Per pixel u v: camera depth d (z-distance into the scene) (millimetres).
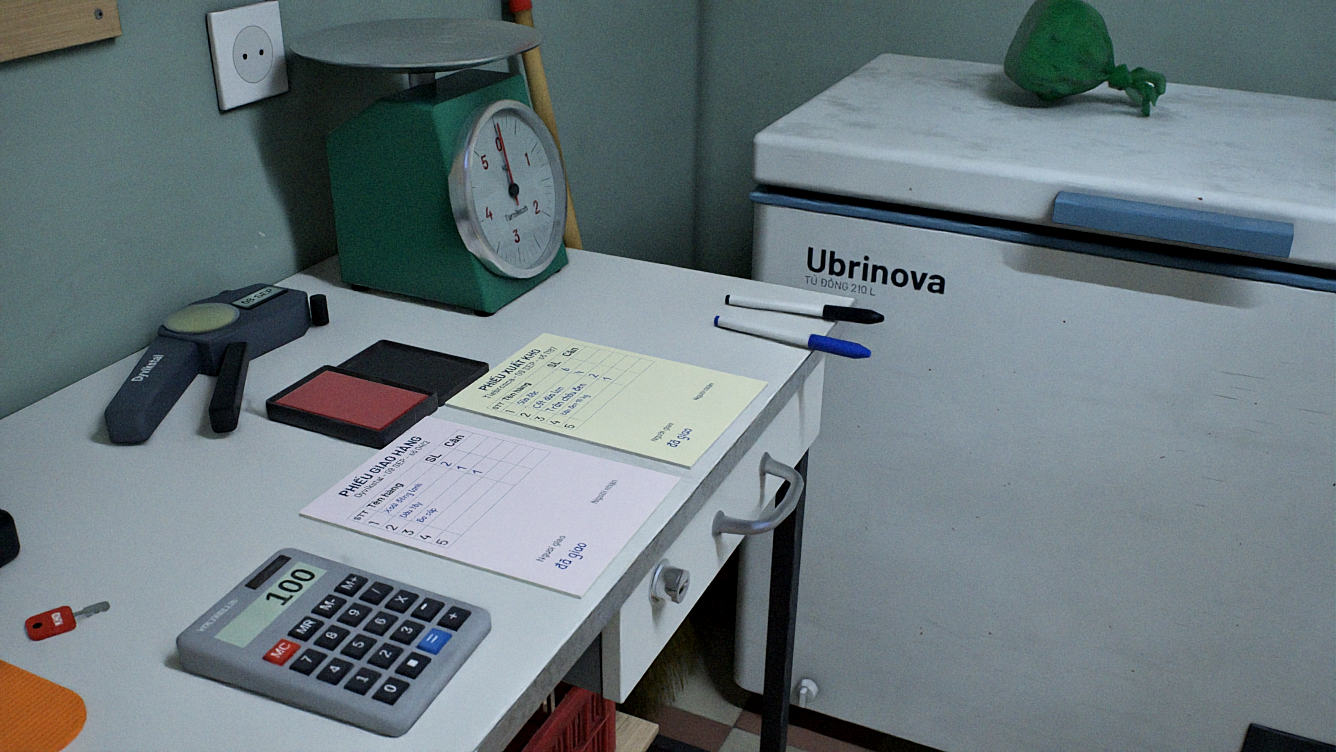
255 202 1094
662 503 789
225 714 603
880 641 1516
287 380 949
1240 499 1236
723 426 879
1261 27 1587
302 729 594
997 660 1450
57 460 831
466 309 1082
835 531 1478
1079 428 1284
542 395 922
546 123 1430
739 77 1947
